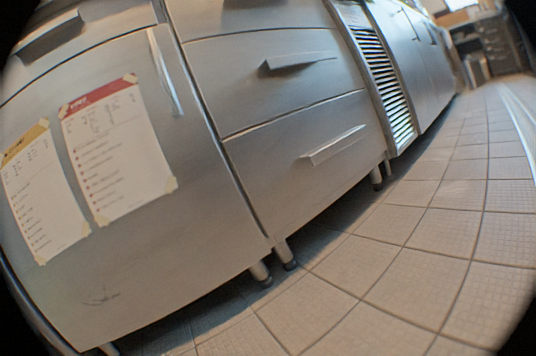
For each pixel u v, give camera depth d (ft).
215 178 1.058
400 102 1.940
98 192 0.758
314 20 1.451
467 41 5.359
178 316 1.279
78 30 0.622
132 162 0.850
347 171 1.528
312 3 1.460
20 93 0.461
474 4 3.844
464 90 5.160
